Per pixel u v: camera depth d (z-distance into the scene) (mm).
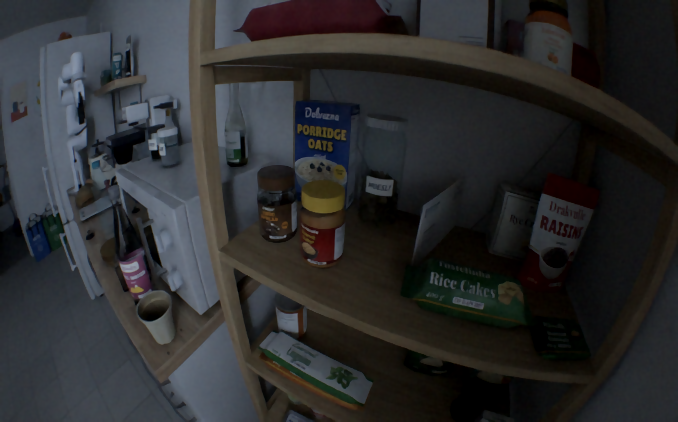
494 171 490
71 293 1299
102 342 1089
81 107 657
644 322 111
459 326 301
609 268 243
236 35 690
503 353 250
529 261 345
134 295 476
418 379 524
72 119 884
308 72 593
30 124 1222
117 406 786
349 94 596
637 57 145
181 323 499
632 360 111
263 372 528
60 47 765
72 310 1167
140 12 924
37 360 610
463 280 291
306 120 538
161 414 878
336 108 503
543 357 226
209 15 299
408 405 466
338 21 255
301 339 626
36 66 1103
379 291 366
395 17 237
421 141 552
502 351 253
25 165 1233
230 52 280
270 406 733
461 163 523
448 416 427
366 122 477
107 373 924
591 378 166
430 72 314
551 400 293
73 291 1327
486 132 475
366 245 471
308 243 390
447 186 554
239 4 649
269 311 782
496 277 286
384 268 413
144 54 985
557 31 170
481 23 273
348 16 248
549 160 416
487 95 450
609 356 146
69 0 1024
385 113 571
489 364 244
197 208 472
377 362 574
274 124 725
